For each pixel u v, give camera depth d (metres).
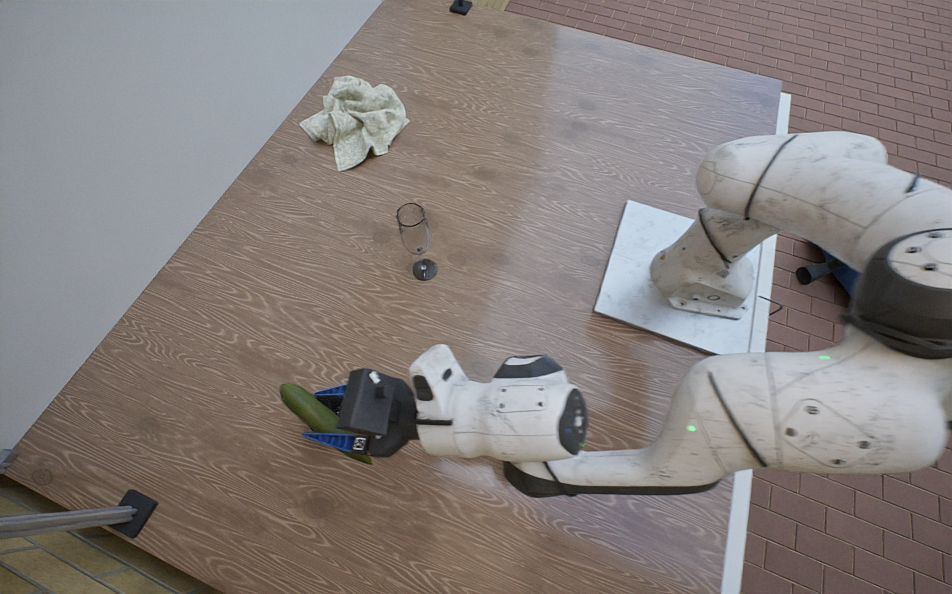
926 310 0.301
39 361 0.747
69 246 0.728
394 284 0.902
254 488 0.729
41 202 0.668
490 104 1.141
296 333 0.853
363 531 0.702
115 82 0.708
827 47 2.665
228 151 0.976
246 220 0.972
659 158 1.060
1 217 0.628
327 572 0.677
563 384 0.425
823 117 2.395
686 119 1.120
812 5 2.855
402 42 1.252
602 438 0.768
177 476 0.737
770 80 1.188
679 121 1.116
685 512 0.717
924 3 2.871
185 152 0.874
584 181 1.027
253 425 0.775
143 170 0.804
